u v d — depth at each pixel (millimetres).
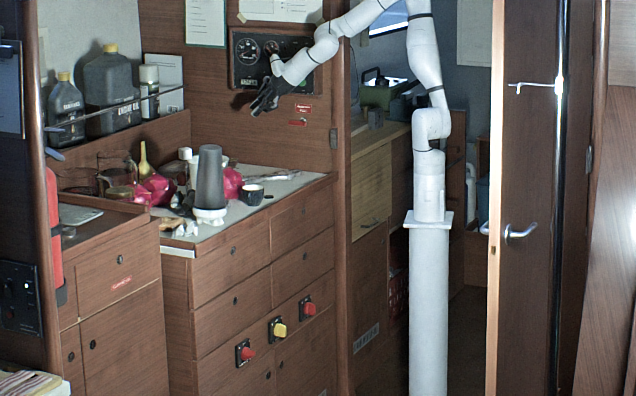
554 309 2646
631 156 3259
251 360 3280
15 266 2162
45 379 2144
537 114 2806
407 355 4371
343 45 3631
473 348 4438
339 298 3795
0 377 2151
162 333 2985
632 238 3224
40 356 2196
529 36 2694
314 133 3735
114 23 3802
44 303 2163
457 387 4095
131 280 2841
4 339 2228
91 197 3000
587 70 3247
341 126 3679
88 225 2850
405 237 4802
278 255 3392
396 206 4311
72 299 2624
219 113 3863
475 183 5100
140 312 2886
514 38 2587
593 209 3405
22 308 2175
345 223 3740
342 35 3506
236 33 3738
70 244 2701
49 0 3499
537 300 2944
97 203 2993
